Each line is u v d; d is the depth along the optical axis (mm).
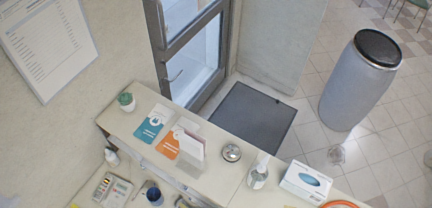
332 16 3679
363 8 3898
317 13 1932
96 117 1251
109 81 1229
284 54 2410
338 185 2140
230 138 1202
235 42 2572
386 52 1811
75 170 1256
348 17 3696
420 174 2172
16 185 922
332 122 2393
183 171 1099
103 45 1090
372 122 2548
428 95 2802
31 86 827
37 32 763
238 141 1194
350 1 3999
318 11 1916
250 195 1041
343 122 2300
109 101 1293
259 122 2524
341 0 3993
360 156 2310
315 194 956
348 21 3630
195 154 1002
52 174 1107
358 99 2019
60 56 894
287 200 1028
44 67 848
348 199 1023
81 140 1214
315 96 2741
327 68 3004
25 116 861
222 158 1141
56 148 1075
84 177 1349
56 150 1079
